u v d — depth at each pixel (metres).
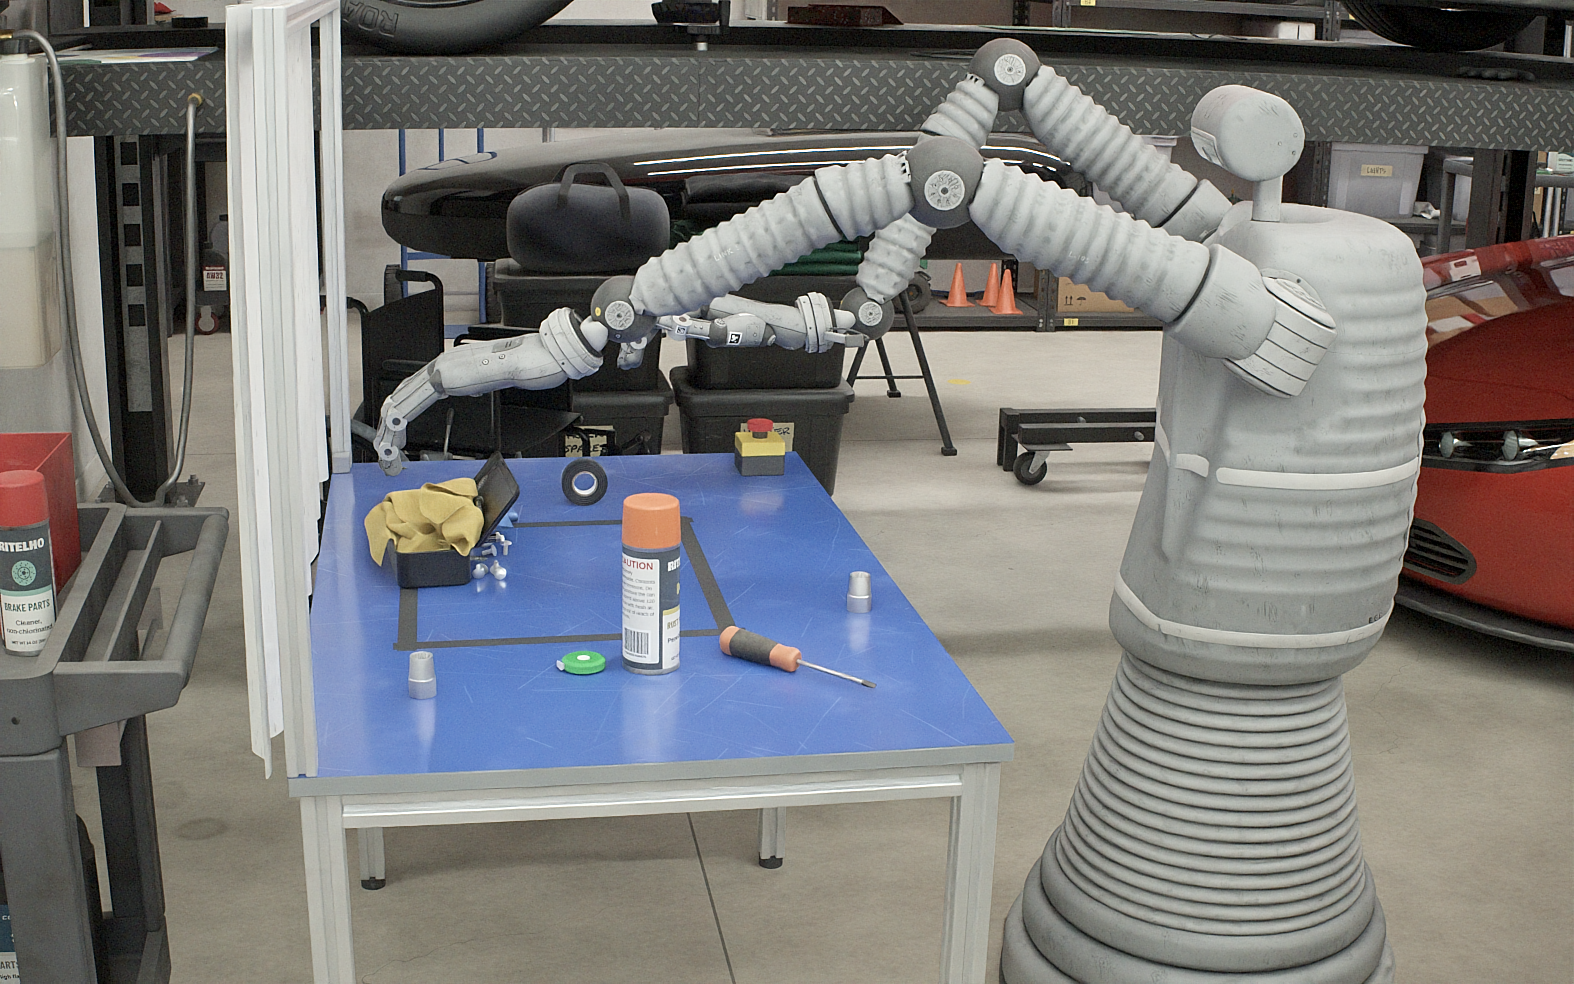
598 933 3.027
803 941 3.018
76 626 1.950
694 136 5.826
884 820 3.453
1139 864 2.603
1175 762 2.570
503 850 3.301
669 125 3.056
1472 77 3.509
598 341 2.277
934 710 2.053
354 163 7.937
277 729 1.945
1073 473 5.806
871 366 7.238
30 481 1.968
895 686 2.118
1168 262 2.198
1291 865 2.557
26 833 1.835
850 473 5.749
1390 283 2.336
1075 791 2.785
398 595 2.377
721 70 3.042
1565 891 3.178
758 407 5.339
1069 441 5.628
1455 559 4.154
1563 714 3.971
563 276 5.174
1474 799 3.552
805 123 3.088
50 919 1.866
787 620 2.320
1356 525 2.394
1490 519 4.006
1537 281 4.687
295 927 3.008
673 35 4.454
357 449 4.810
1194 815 2.559
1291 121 2.368
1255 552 2.398
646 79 3.028
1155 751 2.595
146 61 2.937
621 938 3.014
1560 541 3.926
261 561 1.888
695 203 5.178
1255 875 2.560
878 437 6.182
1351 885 2.635
